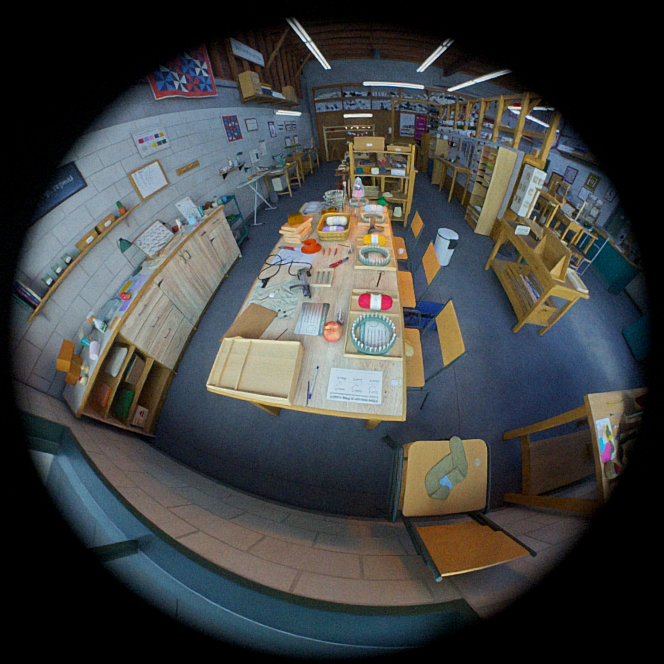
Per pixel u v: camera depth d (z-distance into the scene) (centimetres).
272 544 51.4
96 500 30.3
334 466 124.0
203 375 172.6
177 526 39.6
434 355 161.8
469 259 230.9
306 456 129.4
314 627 16.9
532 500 61.1
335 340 86.8
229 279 249.3
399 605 21.1
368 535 71.3
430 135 401.4
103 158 66.6
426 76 310.7
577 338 143.1
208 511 63.0
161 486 64.5
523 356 147.2
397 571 37.8
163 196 158.1
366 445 130.0
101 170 71.1
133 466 67.0
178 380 171.6
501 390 134.9
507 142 154.8
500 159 154.7
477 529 41.7
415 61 263.8
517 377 137.7
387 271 114.2
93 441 60.2
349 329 93.6
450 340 89.9
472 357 155.8
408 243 255.7
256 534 56.5
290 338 94.6
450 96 338.5
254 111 248.4
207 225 190.4
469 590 20.1
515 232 135.4
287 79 303.7
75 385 76.1
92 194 73.8
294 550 50.2
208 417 149.4
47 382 59.9
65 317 78.2
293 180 521.3
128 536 26.0
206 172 211.2
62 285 71.4
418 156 517.5
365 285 109.0
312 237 143.9
